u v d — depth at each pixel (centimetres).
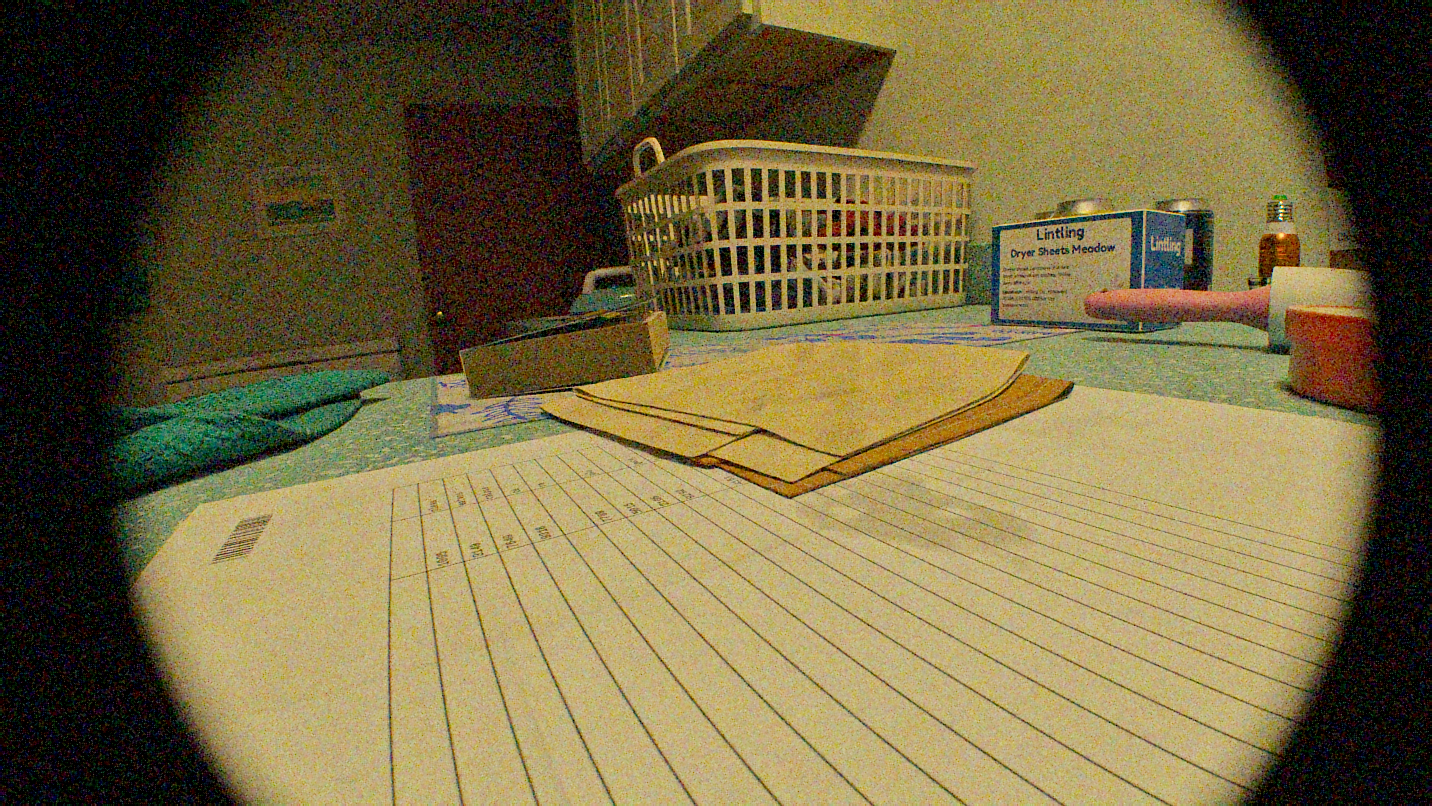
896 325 61.1
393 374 245.4
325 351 230.0
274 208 257.8
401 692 7.5
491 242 297.8
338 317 281.7
